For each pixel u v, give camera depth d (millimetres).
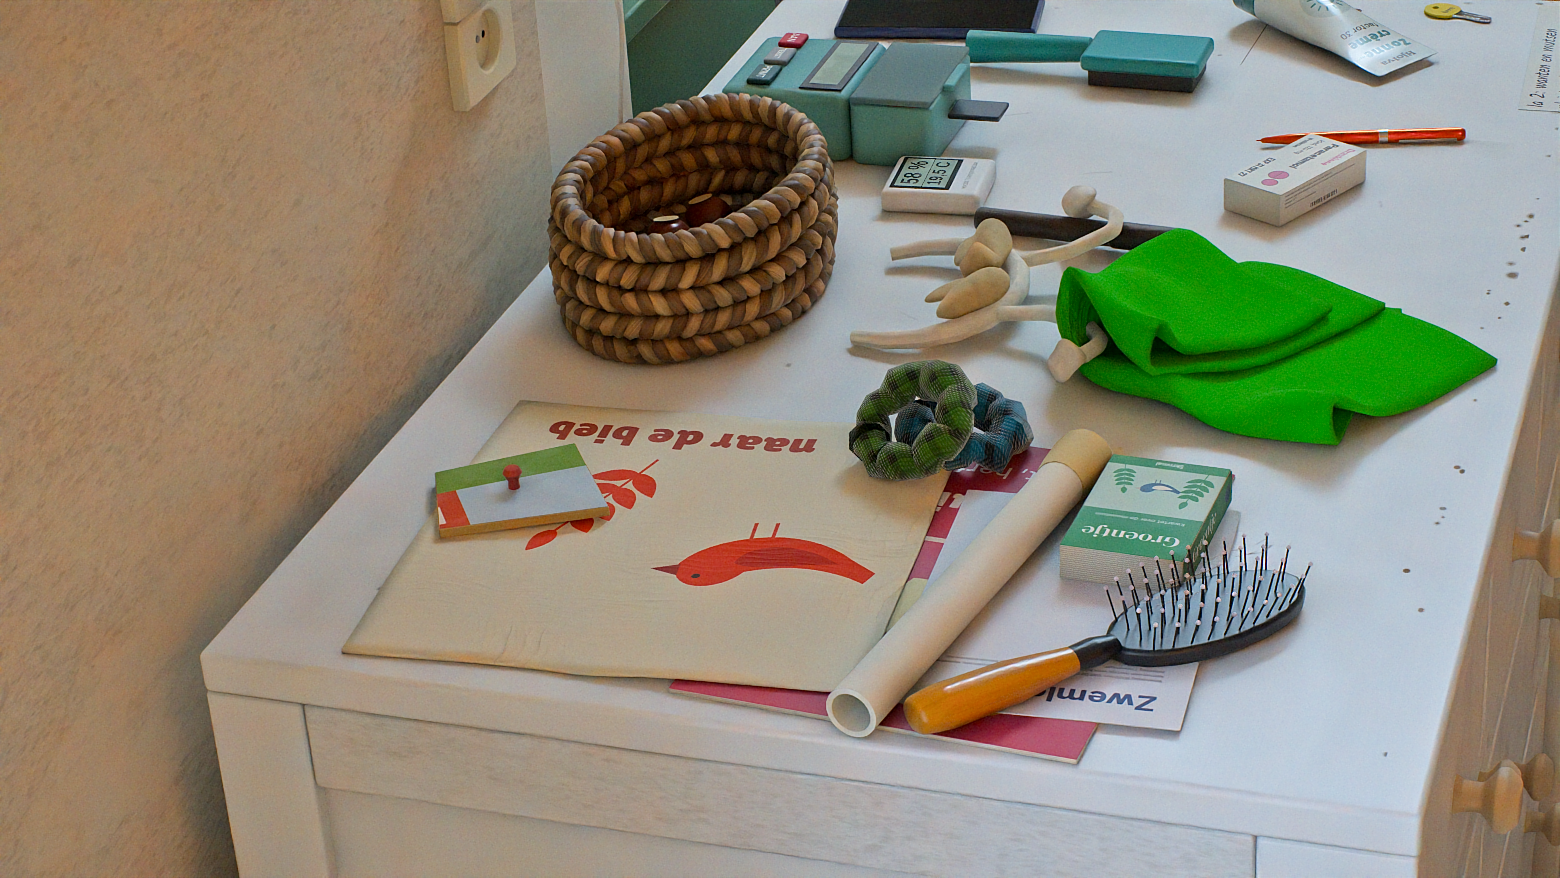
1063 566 1589
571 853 1585
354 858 1635
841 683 1477
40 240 1499
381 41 1835
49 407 1522
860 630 1556
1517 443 1703
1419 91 2140
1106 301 1738
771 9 2628
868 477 1694
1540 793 2134
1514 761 2240
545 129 2087
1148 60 2155
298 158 1749
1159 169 2049
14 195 1473
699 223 1962
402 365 1908
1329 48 2186
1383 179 2014
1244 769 1439
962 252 1887
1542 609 2331
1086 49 2180
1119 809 1448
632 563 1636
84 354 1549
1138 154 2073
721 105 1978
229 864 1753
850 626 1560
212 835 1730
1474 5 2277
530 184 2072
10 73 1459
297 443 1783
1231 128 2102
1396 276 1887
